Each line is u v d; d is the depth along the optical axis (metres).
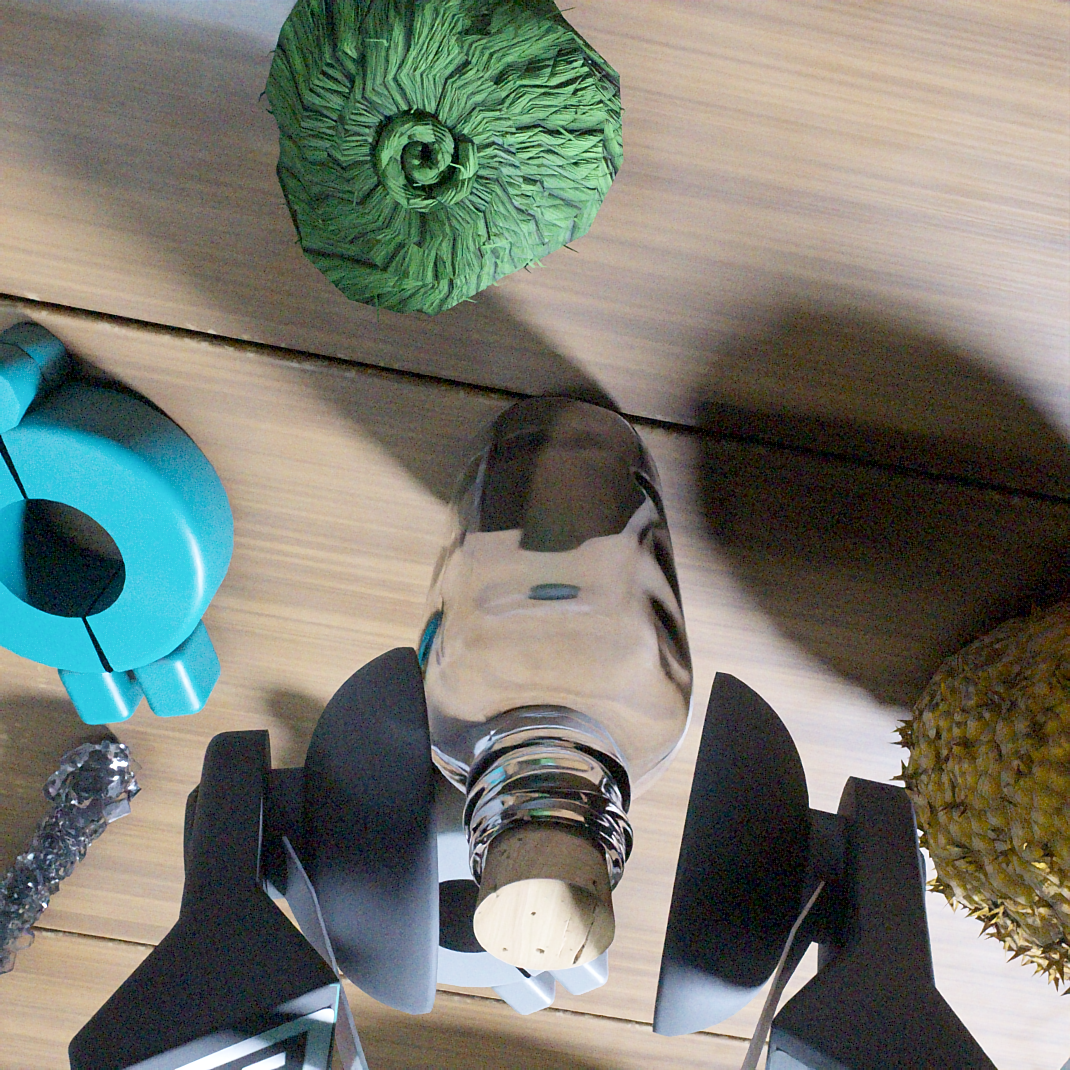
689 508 0.191
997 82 0.151
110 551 0.203
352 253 0.131
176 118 0.159
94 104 0.158
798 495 0.189
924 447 0.182
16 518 0.189
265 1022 0.075
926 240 0.163
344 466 0.190
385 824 0.094
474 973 0.236
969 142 0.155
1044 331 0.170
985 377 0.175
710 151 0.158
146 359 0.180
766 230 0.164
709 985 0.095
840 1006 0.078
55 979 0.278
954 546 0.193
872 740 0.219
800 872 0.101
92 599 0.192
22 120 0.160
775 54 0.150
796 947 0.098
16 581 0.187
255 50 0.153
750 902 0.094
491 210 0.125
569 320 0.173
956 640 0.204
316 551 0.200
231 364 0.180
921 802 0.184
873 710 0.215
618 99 0.135
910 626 0.203
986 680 0.174
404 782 0.095
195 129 0.160
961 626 0.203
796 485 0.188
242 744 0.105
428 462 0.189
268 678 0.218
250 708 0.223
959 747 0.172
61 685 0.222
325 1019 0.079
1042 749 0.158
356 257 0.131
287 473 0.191
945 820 0.173
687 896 0.093
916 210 0.161
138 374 0.182
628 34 0.150
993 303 0.168
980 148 0.156
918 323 0.171
